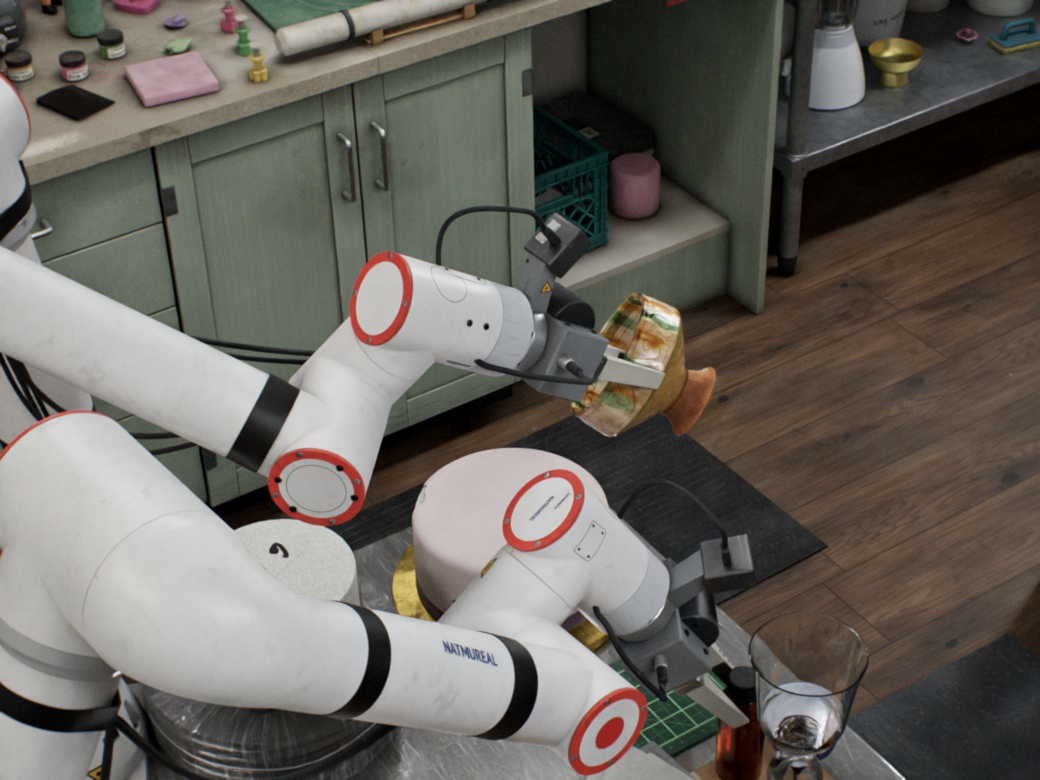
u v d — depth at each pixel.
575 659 1.465
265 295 3.186
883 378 3.786
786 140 3.896
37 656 1.249
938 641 3.196
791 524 3.436
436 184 3.274
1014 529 3.417
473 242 3.391
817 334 3.911
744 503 3.485
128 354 1.491
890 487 3.518
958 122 4.602
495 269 3.455
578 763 1.463
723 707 1.689
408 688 1.290
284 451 1.516
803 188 4.373
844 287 4.046
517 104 3.279
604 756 1.483
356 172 3.156
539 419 3.705
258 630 1.182
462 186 3.309
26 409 1.701
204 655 1.171
